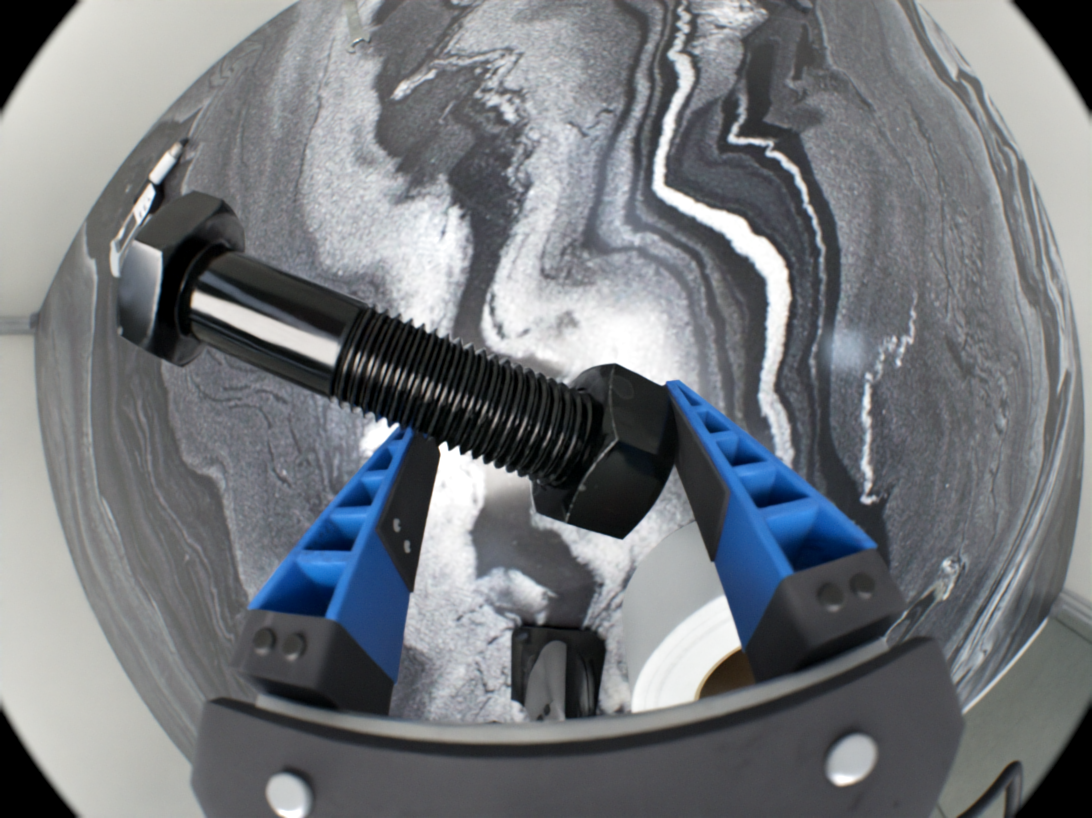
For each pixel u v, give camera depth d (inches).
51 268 13.45
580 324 11.16
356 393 3.14
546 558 11.75
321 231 11.66
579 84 10.53
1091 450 7.48
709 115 10.23
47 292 14.72
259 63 11.43
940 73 8.18
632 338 11.06
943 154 9.02
